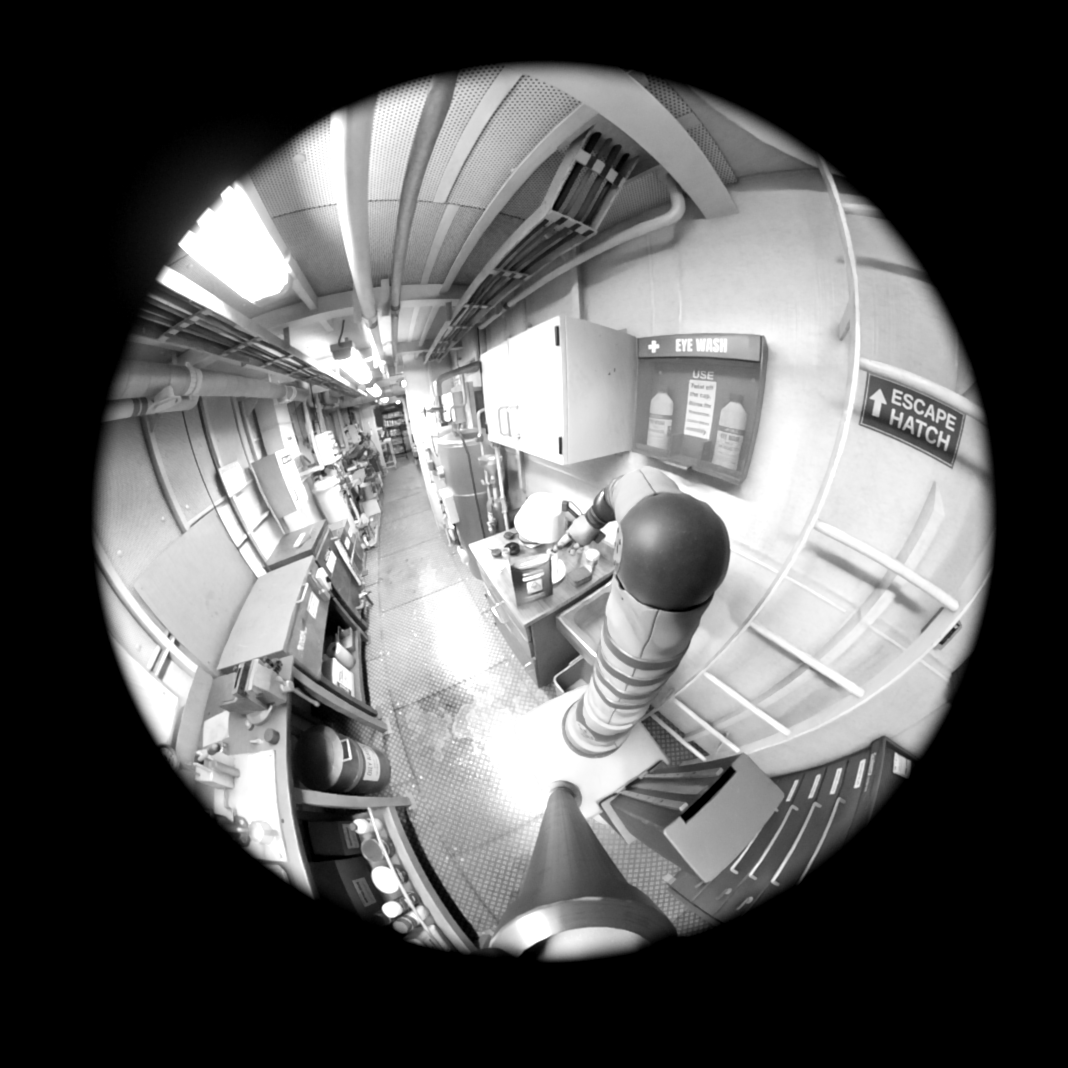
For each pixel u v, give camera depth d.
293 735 0.449
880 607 0.147
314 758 0.352
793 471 0.345
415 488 4.485
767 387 0.336
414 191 0.130
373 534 2.694
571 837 0.054
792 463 0.343
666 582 0.132
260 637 0.481
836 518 0.269
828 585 0.294
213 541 0.481
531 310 0.886
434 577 2.173
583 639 0.731
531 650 0.905
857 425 0.185
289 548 1.073
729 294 0.298
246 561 0.730
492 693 1.193
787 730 0.255
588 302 0.635
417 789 0.583
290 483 1.236
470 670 1.334
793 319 0.213
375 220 0.224
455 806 0.542
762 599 0.355
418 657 1.382
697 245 0.274
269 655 0.443
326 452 1.878
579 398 0.541
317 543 1.213
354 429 3.456
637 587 0.149
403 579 2.128
